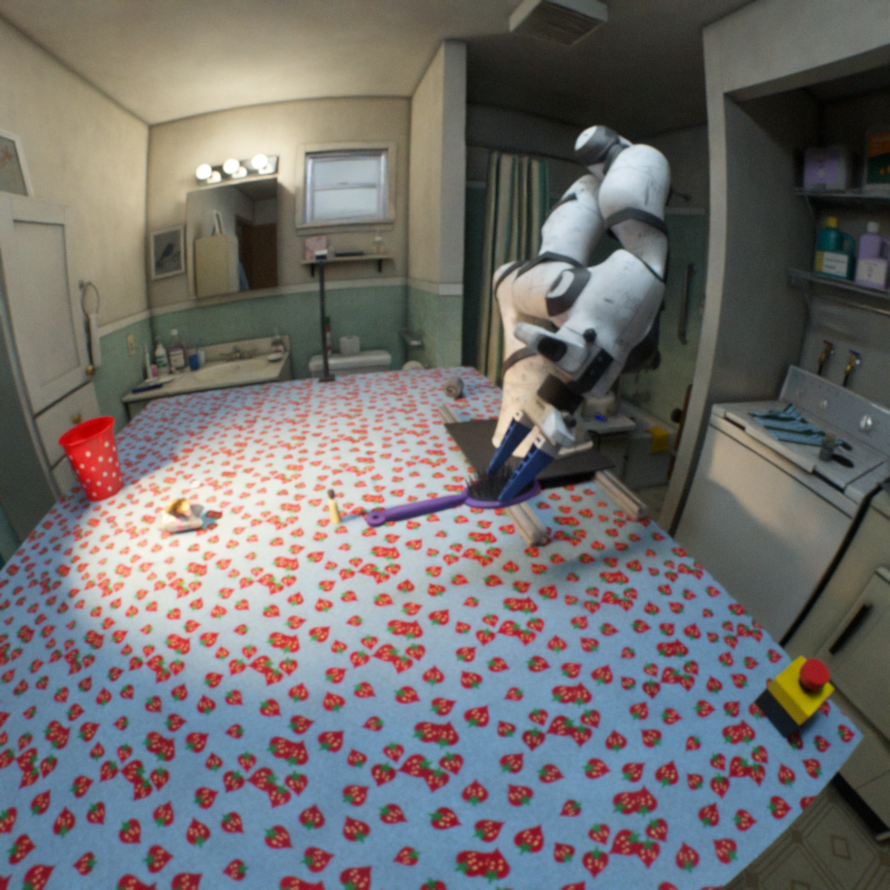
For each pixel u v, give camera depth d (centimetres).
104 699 29.0
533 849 21.9
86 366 93.8
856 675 61.0
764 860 49.7
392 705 37.5
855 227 92.8
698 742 29.3
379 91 166.7
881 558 62.0
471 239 229.7
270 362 205.6
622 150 53.7
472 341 258.8
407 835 23.4
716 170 96.3
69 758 21.0
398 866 20.5
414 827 24.3
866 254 82.7
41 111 62.8
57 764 19.9
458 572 58.1
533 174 161.0
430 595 53.7
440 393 130.4
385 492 77.5
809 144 92.9
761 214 102.8
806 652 83.0
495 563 59.9
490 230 170.0
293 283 214.1
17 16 39.0
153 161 150.6
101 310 134.7
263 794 25.2
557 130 206.7
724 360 125.1
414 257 207.7
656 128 180.5
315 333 230.1
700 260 194.0
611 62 114.0
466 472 85.0
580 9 74.2
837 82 68.3
